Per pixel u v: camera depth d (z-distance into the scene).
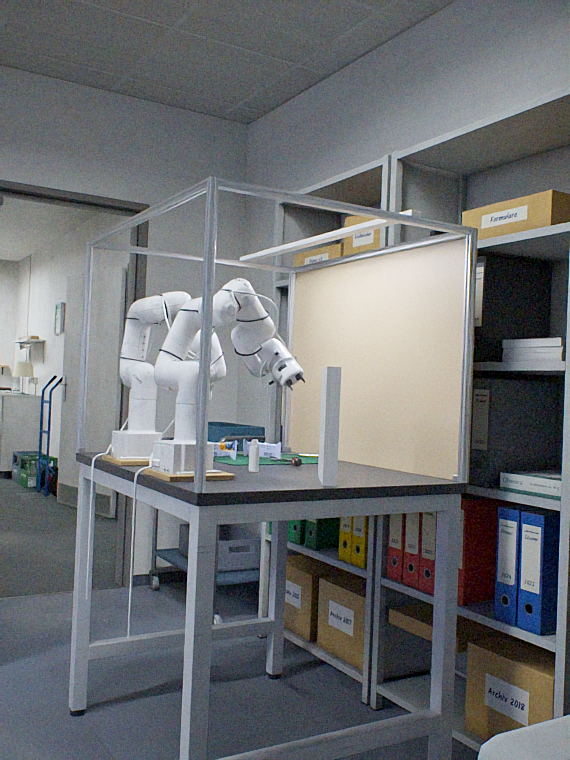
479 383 2.247
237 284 2.037
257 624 2.779
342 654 2.808
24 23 3.242
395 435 2.344
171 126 4.132
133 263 4.089
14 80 3.713
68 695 2.604
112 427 6.020
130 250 2.561
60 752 2.204
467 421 2.071
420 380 2.255
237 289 2.027
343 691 2.737
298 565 3.149
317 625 2.963
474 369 2.250
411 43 3.129
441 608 2.057
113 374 6.043
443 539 2.062
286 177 3.968
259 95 3.933
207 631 1.686
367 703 2.621
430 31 3.030
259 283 4.173
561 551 1.954
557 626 1.954
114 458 2.195
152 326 4.084
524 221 2.155
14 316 9.829
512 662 2.117
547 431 2.329
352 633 2.759
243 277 4.342
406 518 2.505
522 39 2.611
